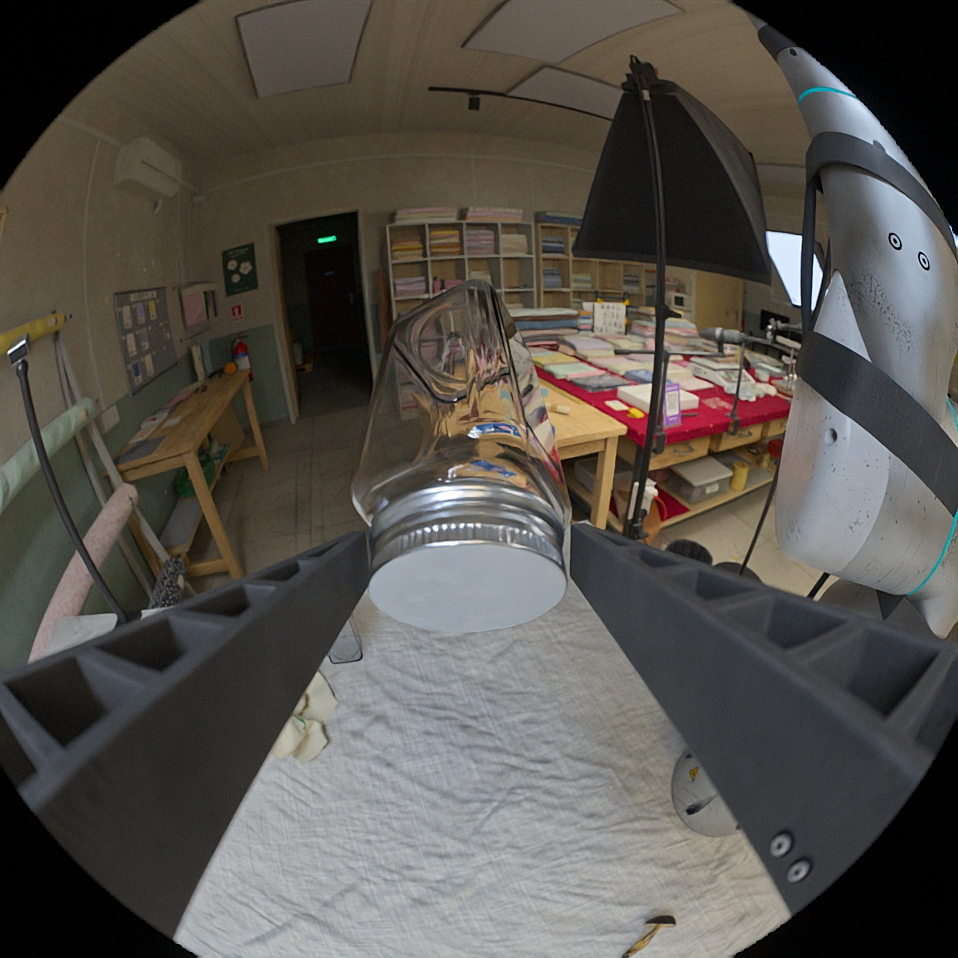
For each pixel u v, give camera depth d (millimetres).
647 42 832
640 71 429
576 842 253
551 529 81
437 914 185
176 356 2244
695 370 2020
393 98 1940
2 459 526
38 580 657
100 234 996
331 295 7110
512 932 160
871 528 97
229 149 2076
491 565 75
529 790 317
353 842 259
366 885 212
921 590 80
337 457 3072
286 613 51
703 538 1956
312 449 3241
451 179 3170
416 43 1129
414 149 2900
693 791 253
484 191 3322
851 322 98
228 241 2775
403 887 215
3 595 432
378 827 279
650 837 237
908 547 82
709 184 559
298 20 590
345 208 3022
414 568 75
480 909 191
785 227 3072
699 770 263
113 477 1174
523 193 3431
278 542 2144
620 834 251
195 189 2213
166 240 1884
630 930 132
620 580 65
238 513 2424
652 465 1513
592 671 446
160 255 1829
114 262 1226
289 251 6325
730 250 628
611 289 4088
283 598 51
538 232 3386
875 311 80
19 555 574
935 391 60
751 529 1964
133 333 1570
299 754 345
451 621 95
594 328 2851
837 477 105
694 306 4801
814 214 113
